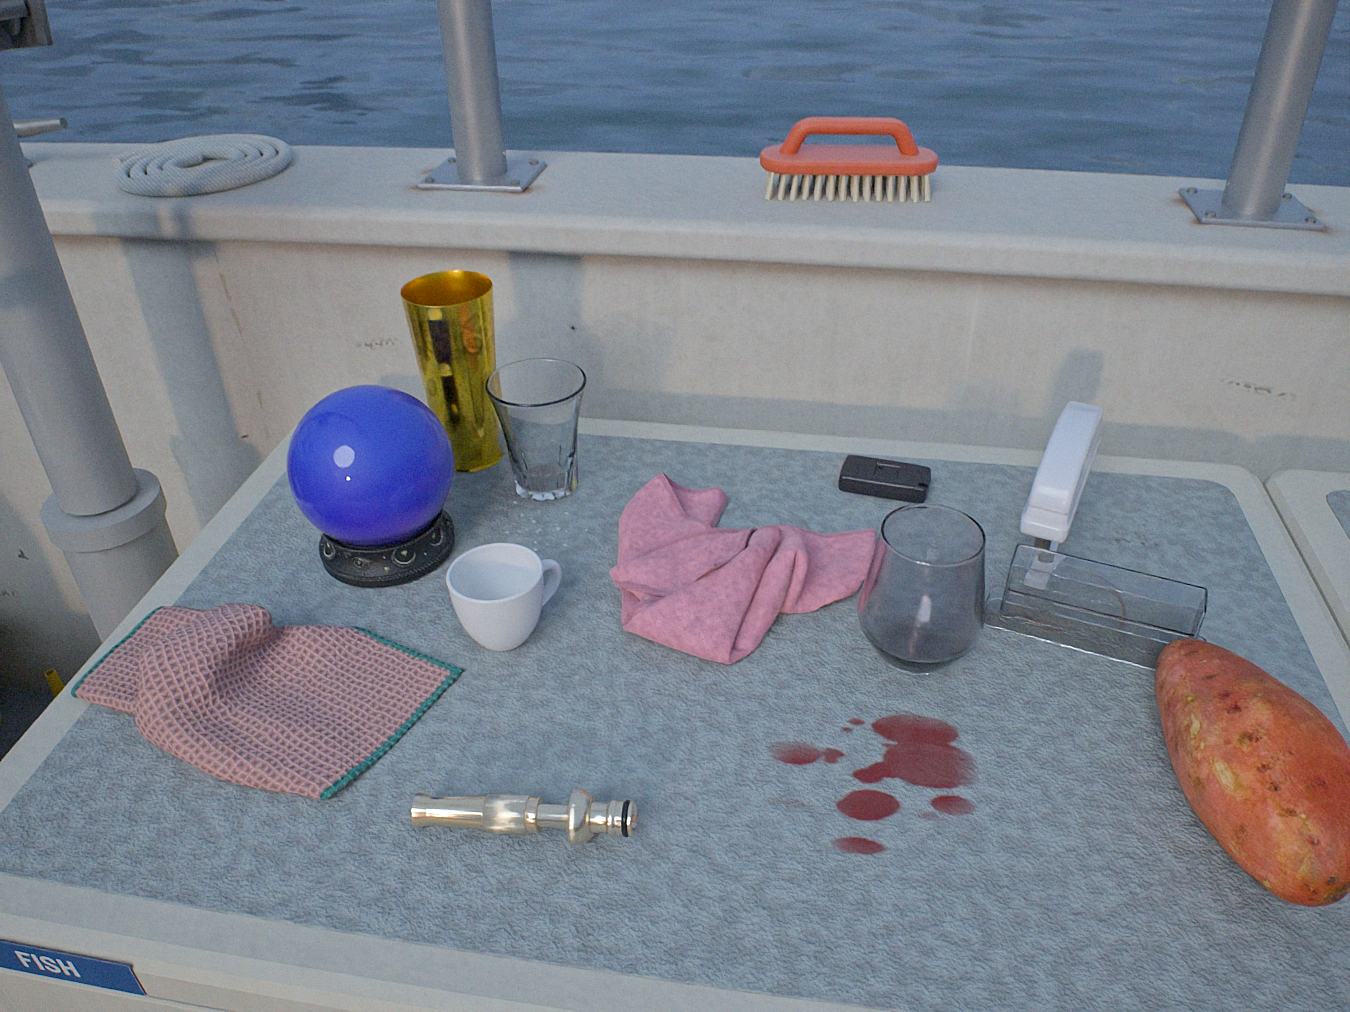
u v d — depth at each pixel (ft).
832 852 1.875
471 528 2.714
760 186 3.368
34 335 2.936
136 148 3.900
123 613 3.458
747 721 2.143
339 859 1.871
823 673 2.256
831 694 2.204
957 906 1.777
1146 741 2.078
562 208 3.214
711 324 3.377
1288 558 2.570
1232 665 1.925
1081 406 2.562
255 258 3.499
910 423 3.467
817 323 3.317
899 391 3.407
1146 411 3.307
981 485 2.851
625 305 3.387
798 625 2.386
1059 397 3.328
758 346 3.395
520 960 1.709
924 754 2.059
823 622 2.394
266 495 2.853
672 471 2.927
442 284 2.828
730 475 2.907
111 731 2.131
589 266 3.328
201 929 1.756
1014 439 3.439
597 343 3.482
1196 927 1.730
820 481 2.876
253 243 3.467
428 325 2.655
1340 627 2.419
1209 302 3.074
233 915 1.779
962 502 2.784
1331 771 1.658
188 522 4.246
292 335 3.651
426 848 1.891
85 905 1.792
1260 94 2.926
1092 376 3.269
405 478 2.355
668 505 2.691
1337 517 2.707
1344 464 3.297
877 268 3.095
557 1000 1.650
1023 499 2.793
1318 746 1.683
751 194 3.302
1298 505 2.765
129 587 3.414
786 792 1.990
